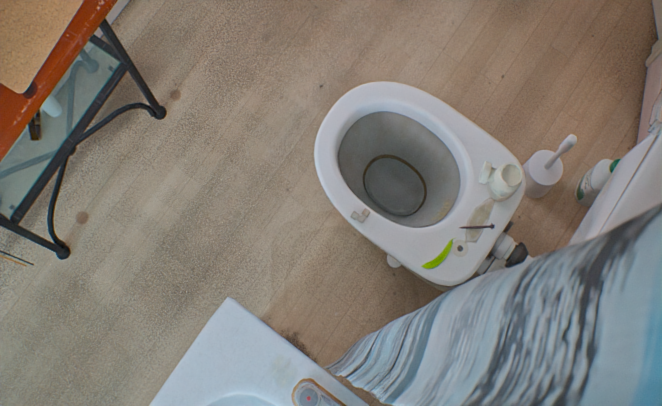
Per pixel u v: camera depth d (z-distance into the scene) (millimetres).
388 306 2245
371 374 1179
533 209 2302
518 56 2399
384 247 1867
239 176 2323
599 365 372
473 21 2423
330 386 1649
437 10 2430
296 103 2369
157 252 2278
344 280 2260
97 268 2268
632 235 388
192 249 2279
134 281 2260
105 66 2395
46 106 2281
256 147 2342
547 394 420
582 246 470
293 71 2390
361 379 1213
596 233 1383
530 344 478
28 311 2243
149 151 2340
